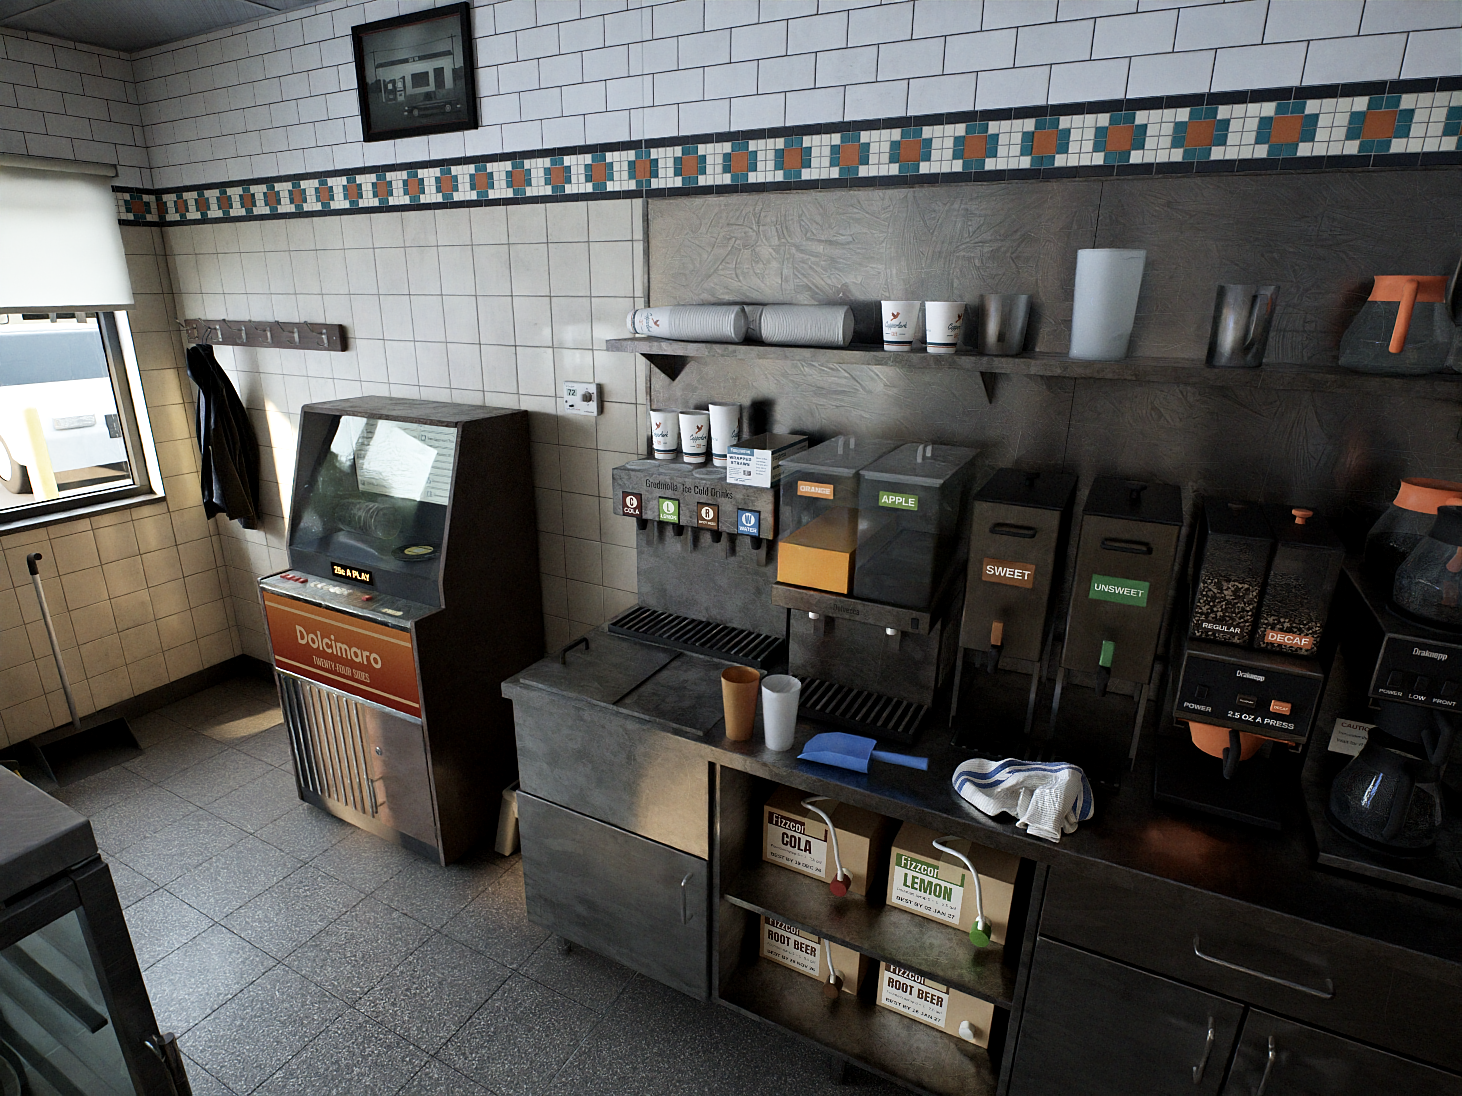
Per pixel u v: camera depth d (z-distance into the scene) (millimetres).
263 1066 1936
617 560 2616
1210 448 1737
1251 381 1451
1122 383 1784
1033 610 1604
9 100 2782
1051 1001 1498
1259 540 1366
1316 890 1292
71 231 2997
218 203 3074
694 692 1919
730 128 2045
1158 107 1612
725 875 1874
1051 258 1782
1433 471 1563
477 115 2396
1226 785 1529
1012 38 1698
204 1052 1967
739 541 2136
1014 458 1939
